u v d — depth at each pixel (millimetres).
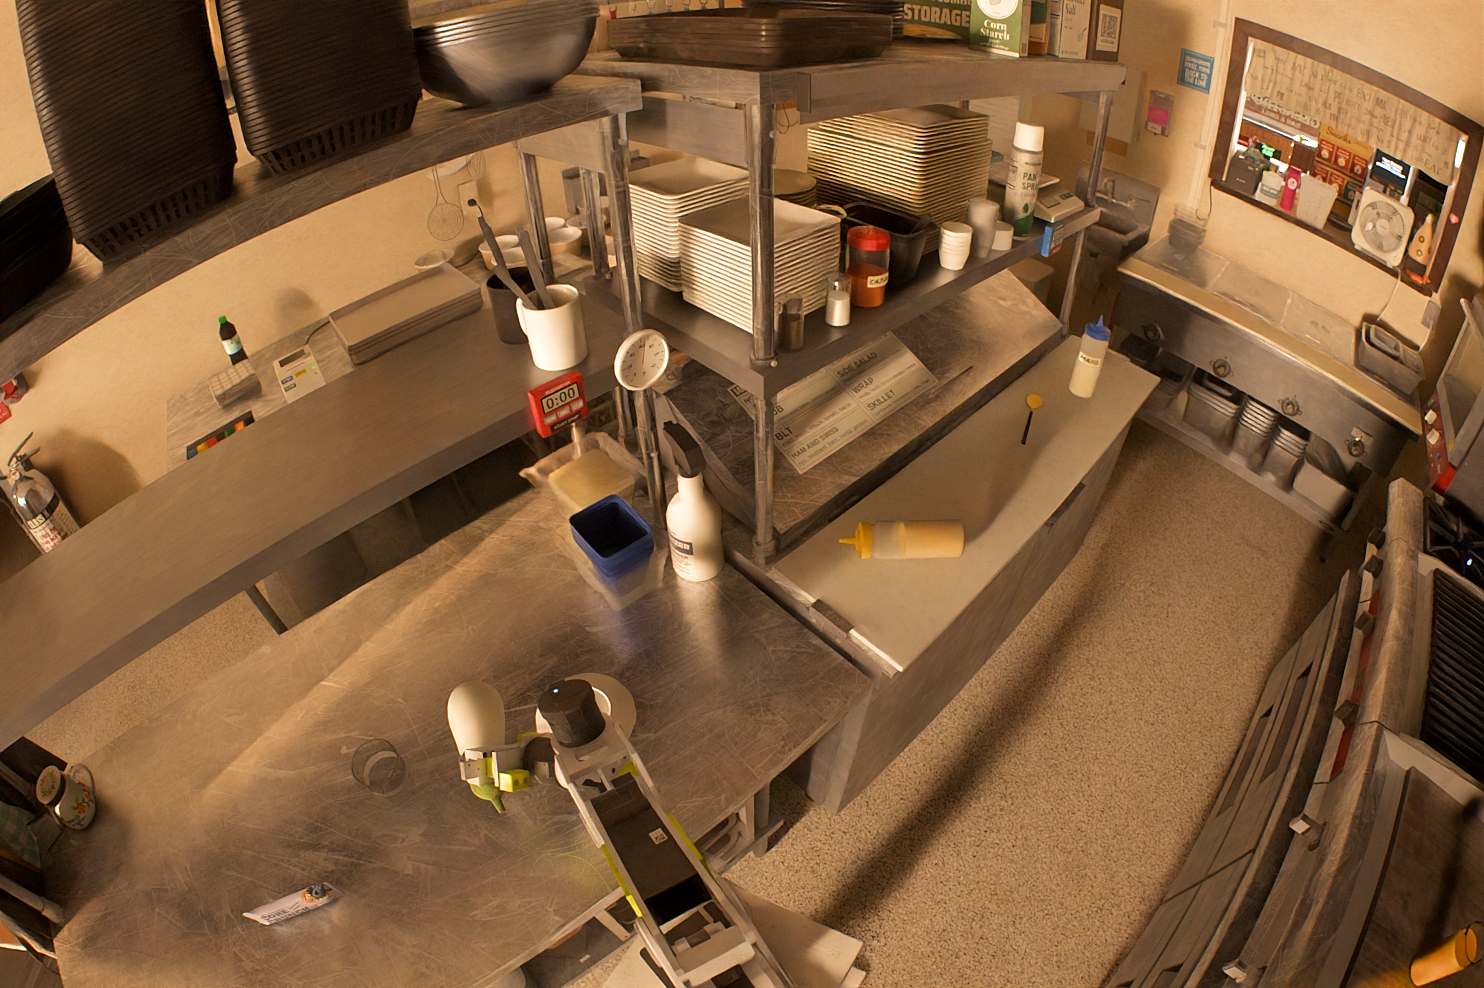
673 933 745
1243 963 589
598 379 911
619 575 1072
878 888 1483
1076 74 1028
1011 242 1207
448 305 1875
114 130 379
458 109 677
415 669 1025
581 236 2288
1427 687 722
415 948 674
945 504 1223
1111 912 1327
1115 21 1108
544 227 1032
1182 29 2020
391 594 1148
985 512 1203
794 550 1156
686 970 379
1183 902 1051
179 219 486
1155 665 1902
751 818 1257
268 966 609
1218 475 2581
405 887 741
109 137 378
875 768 1449
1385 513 2157
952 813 1624
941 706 1610
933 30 1011
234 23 408
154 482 769
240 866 720
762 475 1022
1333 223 1991
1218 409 2364
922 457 1326
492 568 1195
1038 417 1416
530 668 1032
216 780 826
